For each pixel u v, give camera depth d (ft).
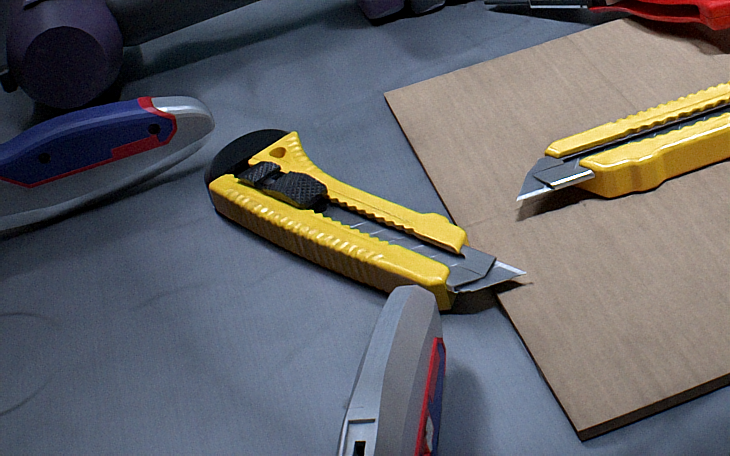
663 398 1.165
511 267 1.370
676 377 1.189
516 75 1.810
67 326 1.436
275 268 1.494
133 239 1.599
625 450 1.132
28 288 1.523
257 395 1.280
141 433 1.242
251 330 1.387
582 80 1.764
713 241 1.379
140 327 1.418
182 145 1.708
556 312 1.312
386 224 1.471
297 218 1.498
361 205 1.506
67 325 1.438
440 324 1.264
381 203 1.501
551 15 2.009
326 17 2.151
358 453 1.023
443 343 1.244
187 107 1.704
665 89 1.702
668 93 1.691
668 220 1.429
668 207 1.453
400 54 1.973
